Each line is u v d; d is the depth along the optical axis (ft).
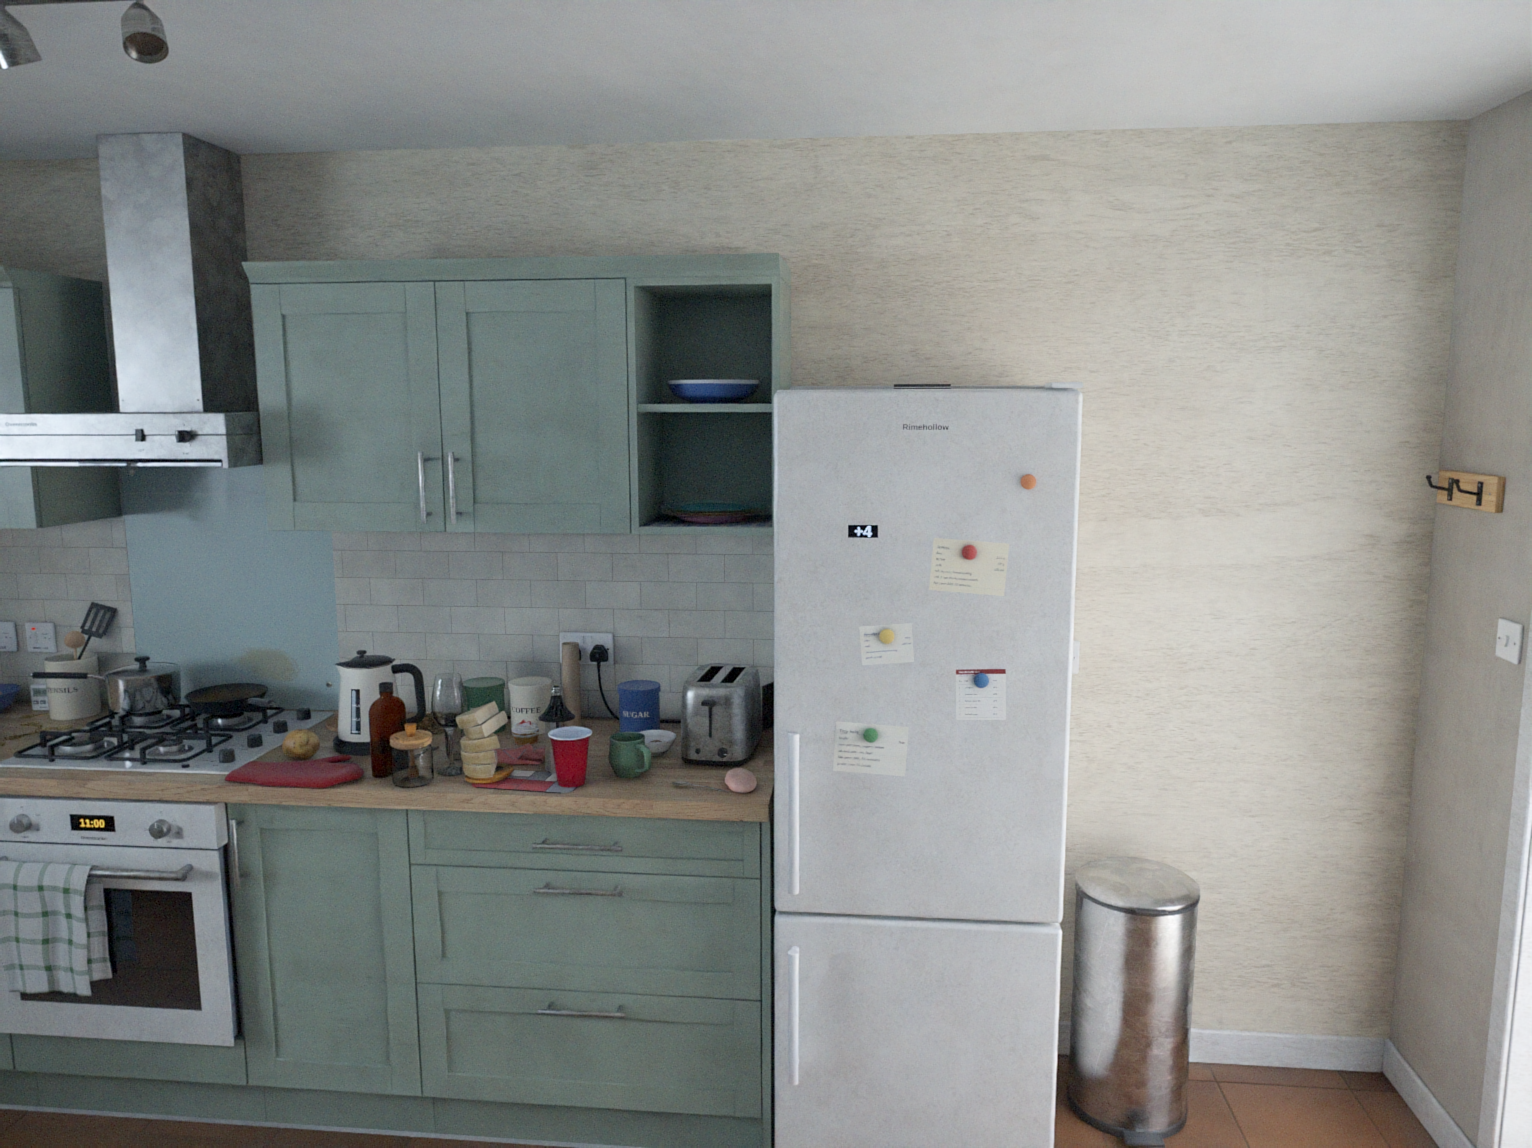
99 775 8.466
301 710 9.826
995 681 7.389
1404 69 7.250
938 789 7.540
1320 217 8.761
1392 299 8.794
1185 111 8.286
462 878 8.287
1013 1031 7.741
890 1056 7.864
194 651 10.290
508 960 8.376
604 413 8.486
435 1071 8.550
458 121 8.507
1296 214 8.776
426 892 8.335
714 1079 8.343
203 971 8.476
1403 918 9.446
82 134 8.877
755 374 9.299
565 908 8.264
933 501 7.258
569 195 9.345
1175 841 9.618
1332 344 8.890
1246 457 9.087
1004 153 8.936
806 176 9.122
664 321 9.313
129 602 10.282
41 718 10.006
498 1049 8.495
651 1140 8.682
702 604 9.716
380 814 8.279
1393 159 8.644
